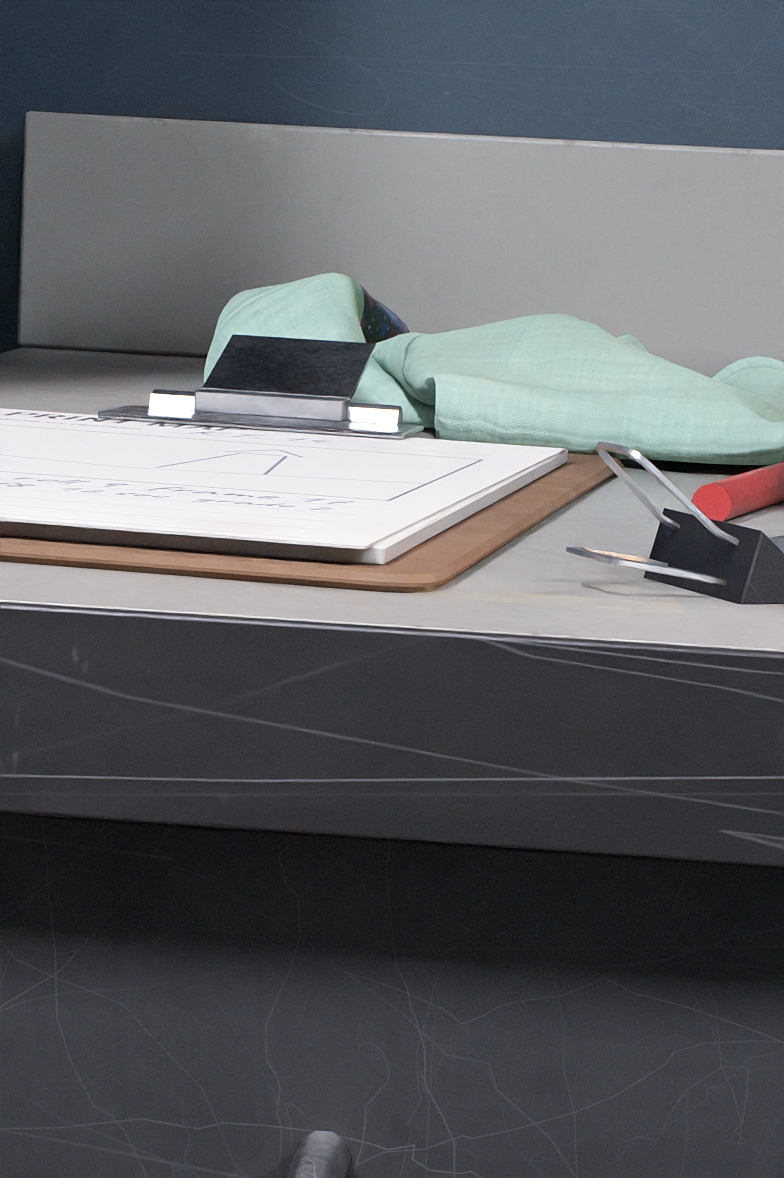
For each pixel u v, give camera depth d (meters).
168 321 1.059
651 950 0.484
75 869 0.490
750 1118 0.486
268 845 0.487
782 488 0.661
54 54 1.069
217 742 0.462
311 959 0.489
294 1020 0.490
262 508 0.546
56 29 1.067
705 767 0.457
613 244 1.043
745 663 0.455
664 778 0.458
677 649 0.455
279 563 0.501
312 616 0.464
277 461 0.634
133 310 1.059
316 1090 0.491
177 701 0.462
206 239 1.054
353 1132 0.492
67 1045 0.494
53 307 1.061
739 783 0.457
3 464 0.598
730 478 0.636
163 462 0.619
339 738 0.461
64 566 0.506
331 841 0.486
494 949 0.486
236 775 0.463
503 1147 0.490
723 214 1.039
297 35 1.061
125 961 0.491
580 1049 0.487
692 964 0.484
